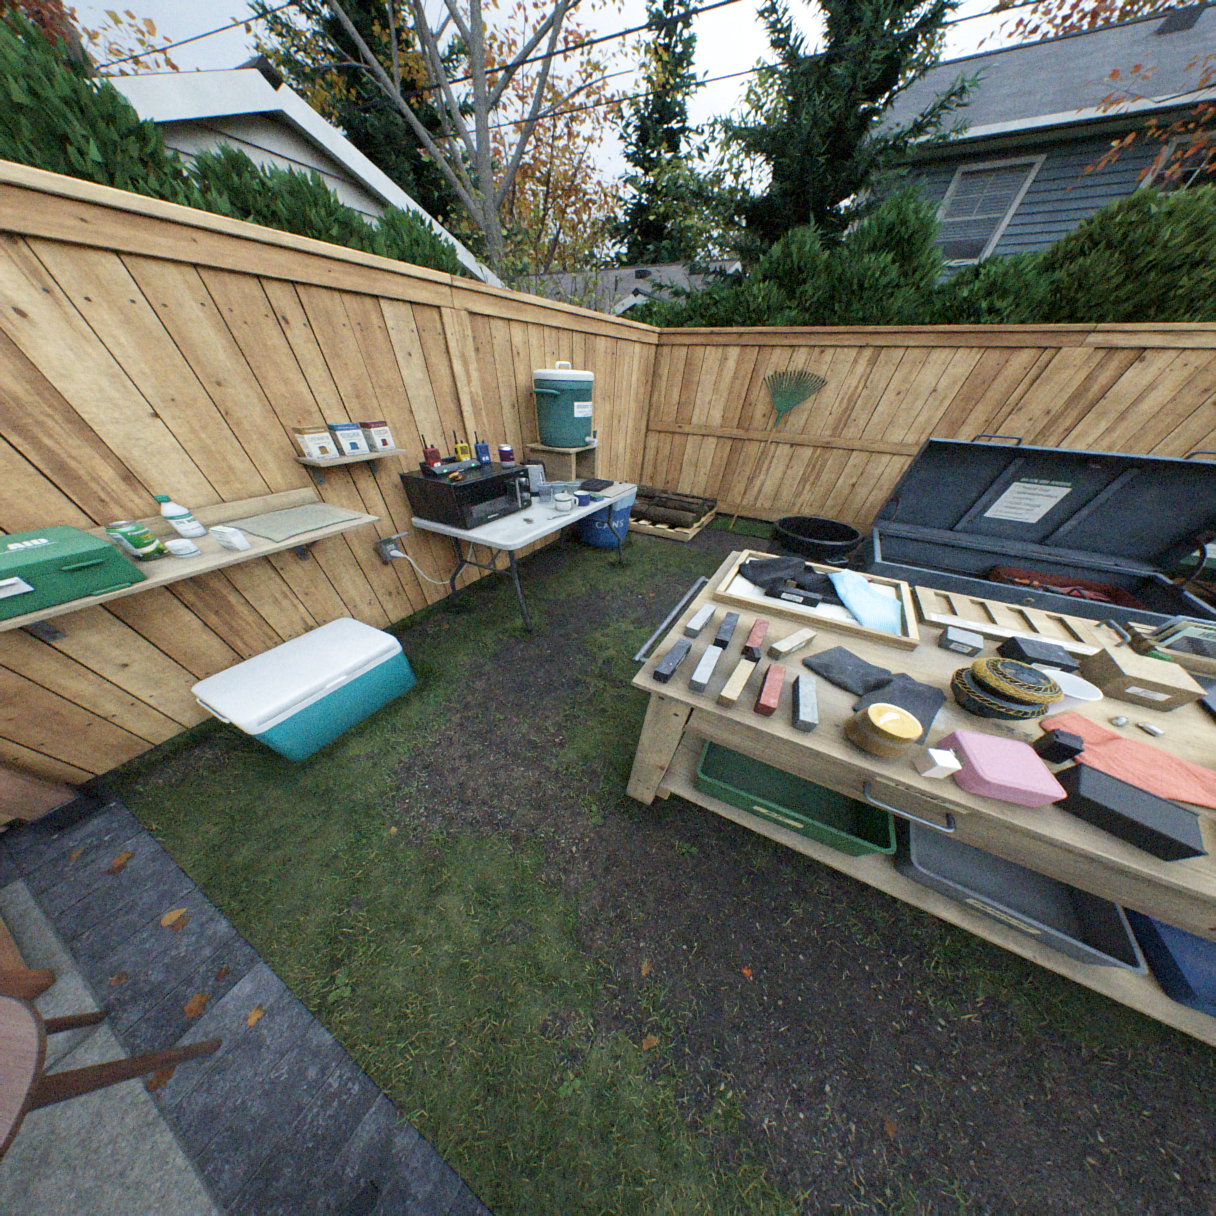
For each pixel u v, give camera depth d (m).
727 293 3.867
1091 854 0.500
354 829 1.138
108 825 1.129
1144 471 1.706
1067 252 2.547
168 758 1.320
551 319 2.031
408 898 0.995
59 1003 0.818
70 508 0.961
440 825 1.157
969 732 0.602
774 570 1.084
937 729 0.662
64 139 1.296
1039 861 0.596
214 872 1.031
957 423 2.597
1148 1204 0.654
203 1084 0.732
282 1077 0.742
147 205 0.861
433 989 0.851
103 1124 0.691
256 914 0.956
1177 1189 0.668
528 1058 0.771
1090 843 0.504
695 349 3.019
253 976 0.862
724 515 3.803
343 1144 0.681
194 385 1.054
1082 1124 0.723
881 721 0.580
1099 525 1.903
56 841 1.087
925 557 2.249
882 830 0.893
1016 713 0.624
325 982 0.856
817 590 1.032
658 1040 0.797
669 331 2.997
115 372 0.935
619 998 0.849
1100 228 2.433
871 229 2.879
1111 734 0.653
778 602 0.999
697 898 1.017
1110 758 0.603
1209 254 2.254
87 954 0.885
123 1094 0.720
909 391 2.604
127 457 1.005
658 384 3.311
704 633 0.886
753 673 0.772
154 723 1.292
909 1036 0.814
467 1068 0.756
